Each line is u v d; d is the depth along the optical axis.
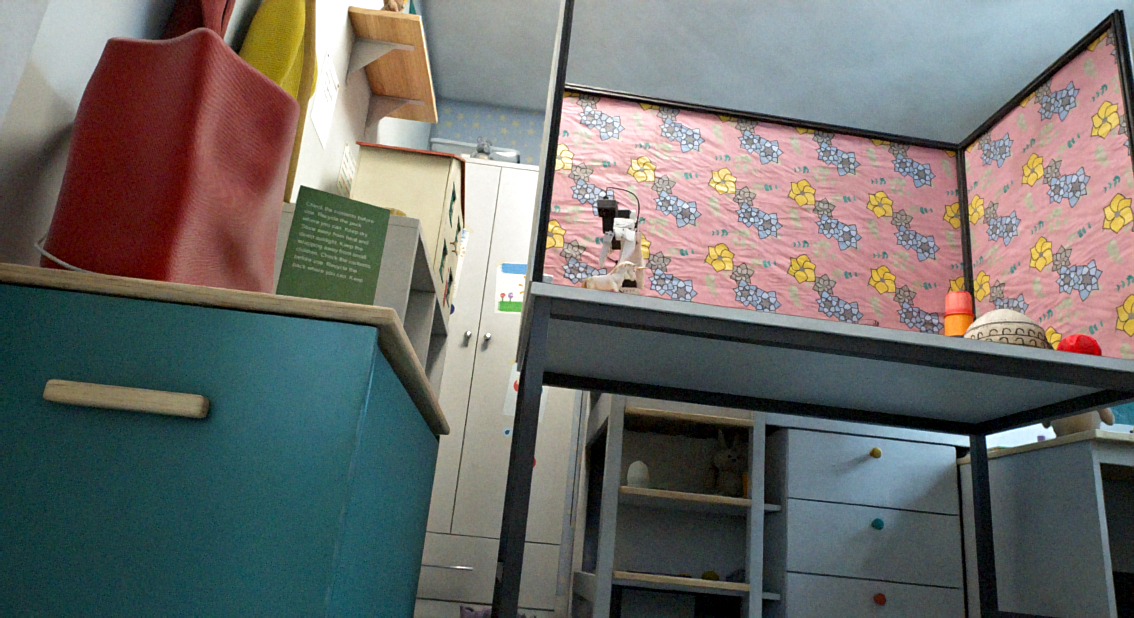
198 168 0.812
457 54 3.357
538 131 3.697
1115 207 1.785
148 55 0.866
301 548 0.676
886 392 1.903
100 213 0.769
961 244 2.358
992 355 1.532
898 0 2.807
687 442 2.702
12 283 0.726
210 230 0.839
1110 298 1.766
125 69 0.849
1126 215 1.749
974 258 2.314
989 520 2.066
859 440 2.356
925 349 1.517
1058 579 1.889
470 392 2.750
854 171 2.387
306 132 1.842
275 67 1.363
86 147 0.790
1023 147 2.148
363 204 0.935
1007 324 1.672
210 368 0.715
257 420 0.705
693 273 2.215
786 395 2.033
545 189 1.503
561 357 1.872
